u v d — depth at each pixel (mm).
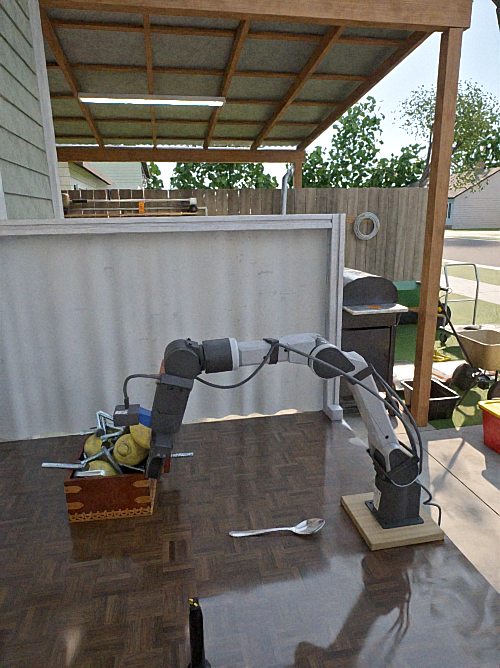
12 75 1798
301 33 3140
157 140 5422
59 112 4381
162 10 2360
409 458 859
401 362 4333
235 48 3108
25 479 1121
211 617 726
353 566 826
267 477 1112
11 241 1203
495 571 1960
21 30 1951
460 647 669
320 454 1214
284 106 4175
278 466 1160
